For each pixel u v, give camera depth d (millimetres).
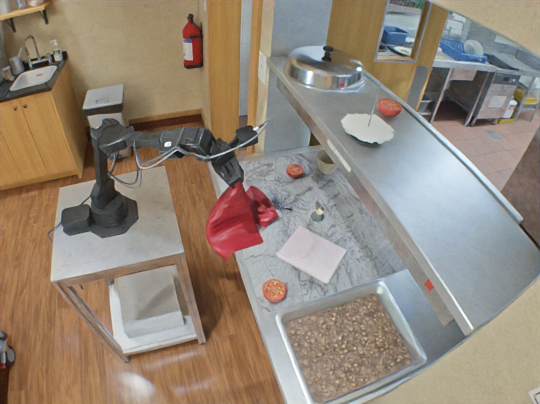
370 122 738
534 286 315
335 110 815
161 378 1530
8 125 1994
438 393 508
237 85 2443
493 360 382
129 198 1224
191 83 2977
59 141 2265
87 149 2862
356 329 791
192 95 3069
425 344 795
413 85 1680
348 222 1106
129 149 2774
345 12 1272
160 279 1696
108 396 1414
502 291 450
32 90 1894
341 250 1003
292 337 771
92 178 2581
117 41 2453
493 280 465
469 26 3288
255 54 1180
